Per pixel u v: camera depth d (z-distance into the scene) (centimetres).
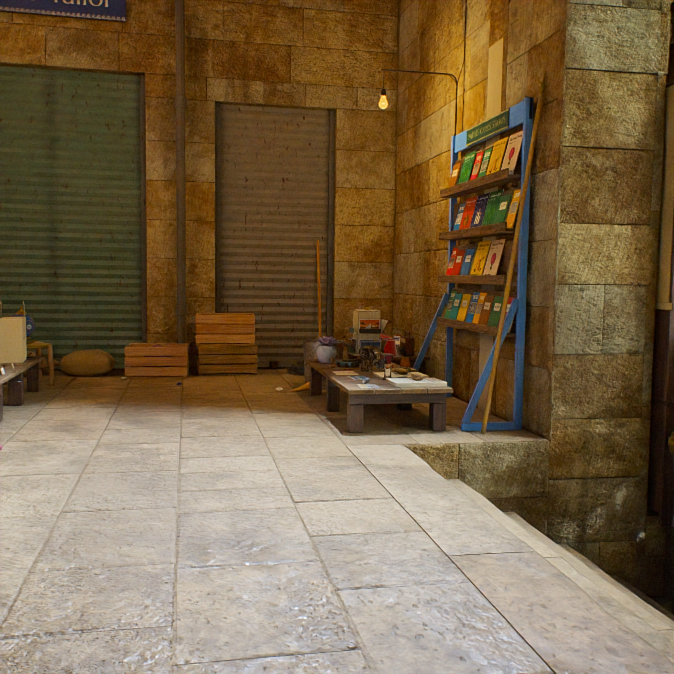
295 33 702.2
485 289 510.5
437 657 178.9
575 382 421.7
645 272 424.5
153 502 295.5
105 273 697.9
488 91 506.4
